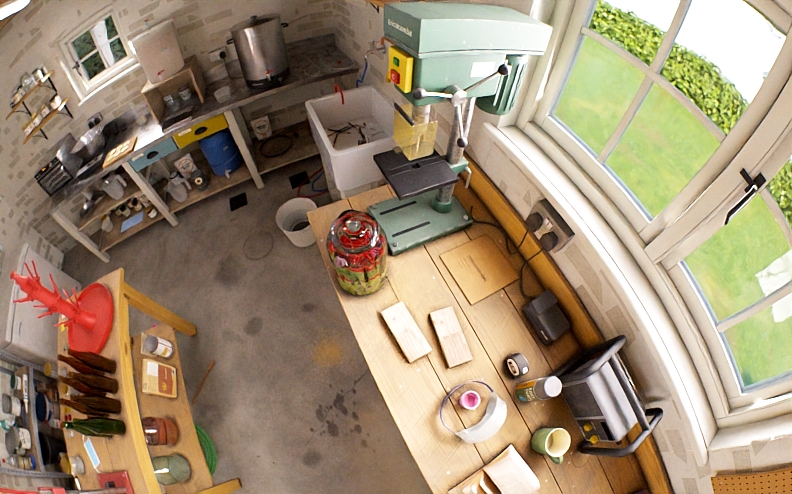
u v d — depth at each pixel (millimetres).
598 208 692
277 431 1396
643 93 438
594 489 562
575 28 499
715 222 374
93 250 1680
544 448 583
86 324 799
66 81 891
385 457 1359
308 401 1500
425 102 543
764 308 267
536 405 718
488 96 625
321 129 1355
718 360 400
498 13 437
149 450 1194
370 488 1263
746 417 270
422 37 391
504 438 675
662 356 489
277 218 1832
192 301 1760
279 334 1690
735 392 333
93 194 1659
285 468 1289
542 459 635
